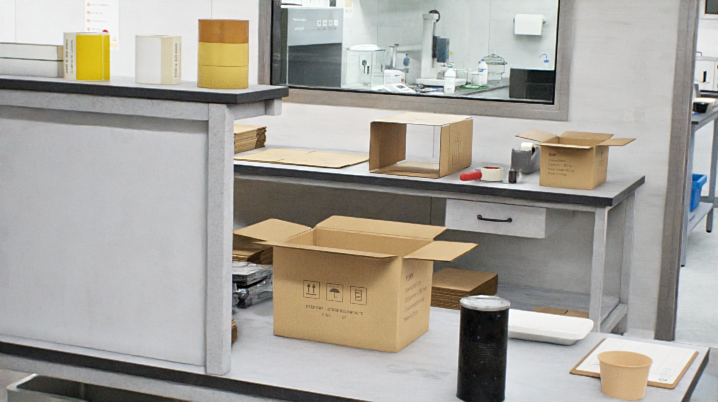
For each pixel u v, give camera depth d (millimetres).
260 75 6199
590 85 5581
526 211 5040
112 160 2719
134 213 2717
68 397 3065
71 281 2807
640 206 5572
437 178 5214
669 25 5413
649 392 2620
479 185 5073
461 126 5429
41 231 2819
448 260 2769
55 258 2815
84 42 2698
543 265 5783
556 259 5755
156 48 2672
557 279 5767
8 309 2887
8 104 2758
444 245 2944
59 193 2786
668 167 5493
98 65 2718
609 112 5566
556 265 5759
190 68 6353
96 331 2800
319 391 2561
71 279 2806
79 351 2789
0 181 2844
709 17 9686
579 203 4919
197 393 2674
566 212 5359
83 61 2705
